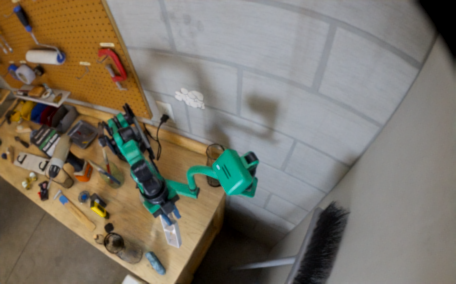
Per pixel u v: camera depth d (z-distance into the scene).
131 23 0.555
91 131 1.251
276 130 0.644
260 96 0.565
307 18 0.290
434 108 0.154
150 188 0.510
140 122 1.091
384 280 0.221
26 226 2.327
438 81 0.133
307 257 0.489
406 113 0.249
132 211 1.028
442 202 0.133
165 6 0.451
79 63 0.838
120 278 1.880
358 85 0.332
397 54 0.205
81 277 1.973
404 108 0.258
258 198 1.104
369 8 0.180
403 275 0.180
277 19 0.335
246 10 0.358
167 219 0.604
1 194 2.613
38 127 1.418
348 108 0.401
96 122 1.271
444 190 0.131
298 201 0.896
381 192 0.316
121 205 1.052
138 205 1.030
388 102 0.301
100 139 0.494
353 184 0.489
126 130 0.515
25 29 0.739
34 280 2.093
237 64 0.515
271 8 0.320
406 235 0.201
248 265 1.094
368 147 0.448
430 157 0.169
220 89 0.634
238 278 1.636
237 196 1.234
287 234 1.244
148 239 0.968
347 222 0.451
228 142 0.858
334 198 0.624
